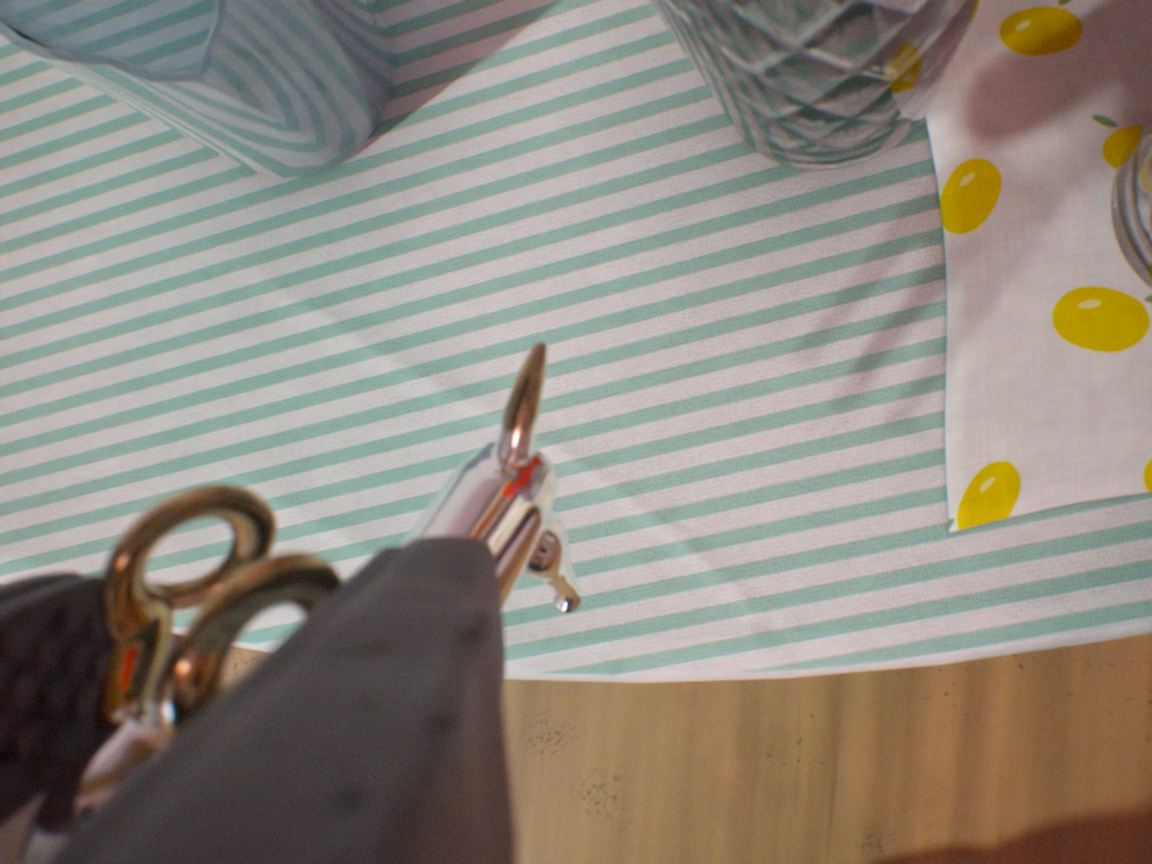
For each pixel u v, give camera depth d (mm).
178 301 271
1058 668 252
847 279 232
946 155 227
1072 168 222
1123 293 218
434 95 258
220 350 267
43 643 81
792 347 233
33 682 78
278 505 260
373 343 257
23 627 79
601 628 239
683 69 244
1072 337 219
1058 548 218
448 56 258
